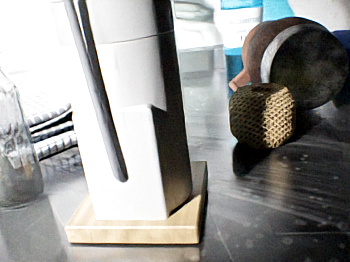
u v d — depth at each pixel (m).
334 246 0.260
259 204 0.321
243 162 0.399
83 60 0.237
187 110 0.588
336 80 0.475
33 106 0.488
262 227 0.291
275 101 0.397
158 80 0.262
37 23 0.839
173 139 0.284
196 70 0.851
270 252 0.263
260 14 0.680
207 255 0.268
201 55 0.840
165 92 0.269
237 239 0.281
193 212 0.291
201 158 0.420
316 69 0.469
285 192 0.334
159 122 0.270
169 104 0.274
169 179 0.289
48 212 0.349
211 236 0.288
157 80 0.261
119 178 0.271
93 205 0.293
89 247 0.293
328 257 0.251
